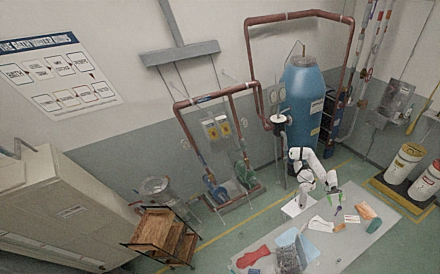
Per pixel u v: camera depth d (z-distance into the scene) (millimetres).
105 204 1449
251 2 1500
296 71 1745
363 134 2928
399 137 2523
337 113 2514
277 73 2063
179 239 1810
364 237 1310
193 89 1677
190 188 2423
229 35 1563
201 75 1640
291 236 1302
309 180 1435
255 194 2635
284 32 1811
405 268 2131
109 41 1198
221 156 2376
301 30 1897
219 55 1619
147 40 1298
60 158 1285
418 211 2485
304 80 1771
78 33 1105
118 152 1656
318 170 1191
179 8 1285
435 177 2118
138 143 1704
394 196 2648
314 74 1774
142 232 1618
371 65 2127
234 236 2329
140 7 1179
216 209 2101
